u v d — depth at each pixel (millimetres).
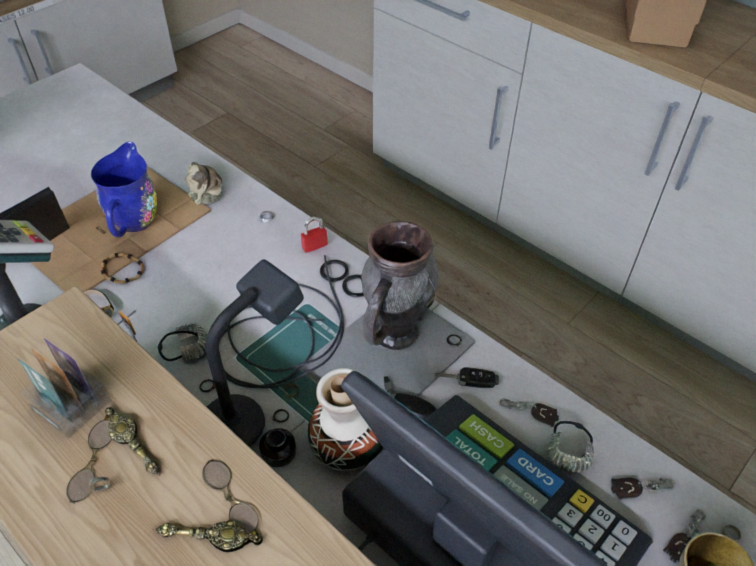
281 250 1279
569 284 2480
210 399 1066
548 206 2316
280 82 3329
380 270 1006
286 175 2868
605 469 994
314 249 1277
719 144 1796
